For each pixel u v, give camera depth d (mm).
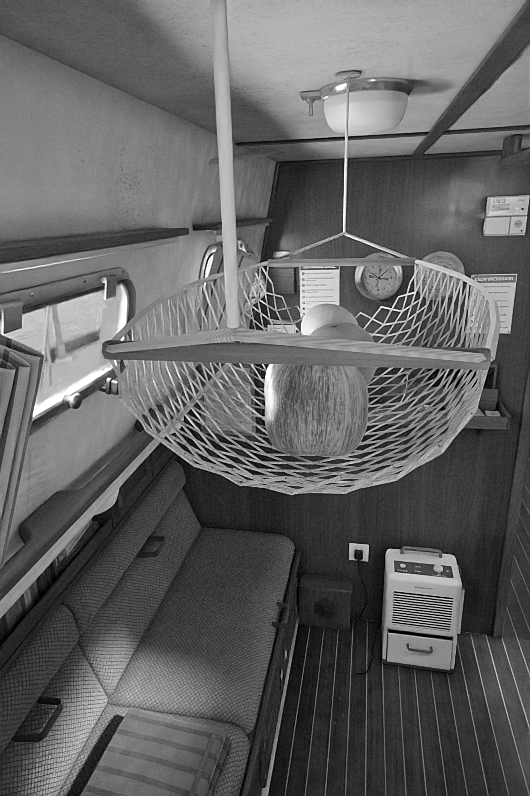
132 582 1845
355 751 1865
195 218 1153
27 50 536
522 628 2377
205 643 1791
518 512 2122
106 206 759
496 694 2066
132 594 1821
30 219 598
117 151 756
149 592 1906
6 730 1210
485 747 1871
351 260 649
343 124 743
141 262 923
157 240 826
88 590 1579
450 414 374
